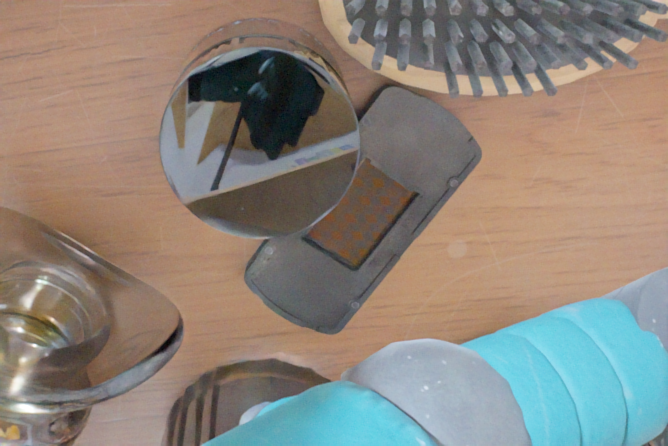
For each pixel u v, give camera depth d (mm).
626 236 342
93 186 320
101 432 360
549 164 329
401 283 343
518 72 289
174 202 325
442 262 341
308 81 260
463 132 315
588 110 322
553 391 92
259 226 277
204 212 274
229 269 336
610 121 324
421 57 293
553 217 337
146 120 312
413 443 80
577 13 290
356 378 91
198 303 341
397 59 278
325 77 260
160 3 297
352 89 313
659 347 100
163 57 304
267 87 260
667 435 335
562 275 347
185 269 335
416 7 286
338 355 354
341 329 341
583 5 273
